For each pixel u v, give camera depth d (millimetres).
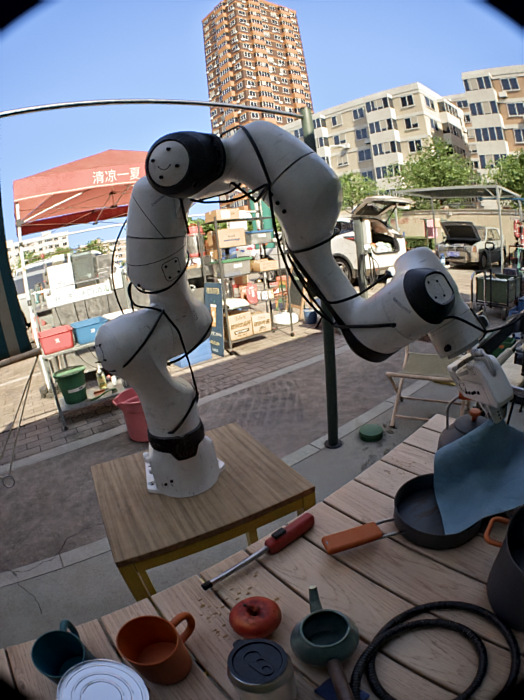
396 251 8204
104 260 3584
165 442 707
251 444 925
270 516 695
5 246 995
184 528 639
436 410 2351
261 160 454
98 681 228
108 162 3946
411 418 2185
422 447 794
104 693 215
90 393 2925
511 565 325
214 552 1403
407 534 527
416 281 478
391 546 528
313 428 2368
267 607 393
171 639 375
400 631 353
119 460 891
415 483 636
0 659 287
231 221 4202
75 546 1414
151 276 599
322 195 467
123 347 598
